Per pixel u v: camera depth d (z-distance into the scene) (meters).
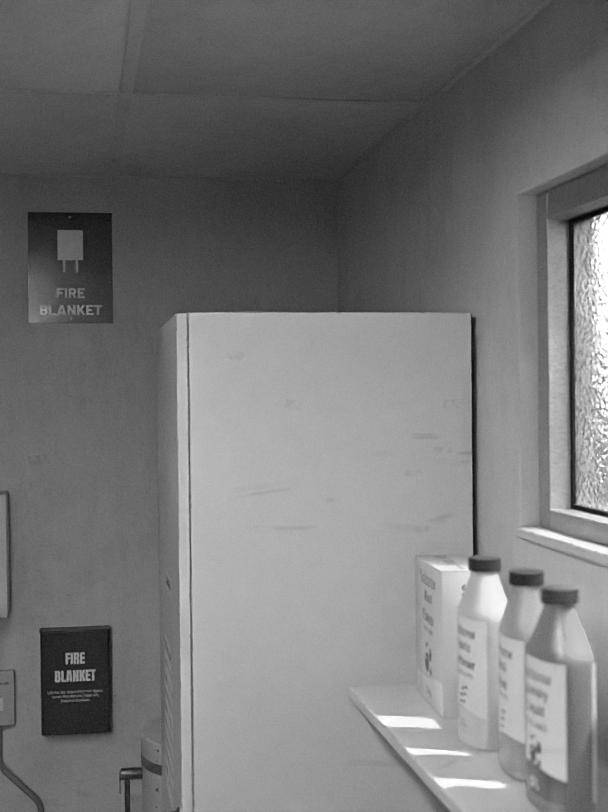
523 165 1.945
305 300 3.335
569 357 1.941
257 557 2.106
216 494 2.093
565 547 1.762
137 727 3.267
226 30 1.954
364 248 3.032
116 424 3.251
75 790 3.240
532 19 1.899
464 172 2.242
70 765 3.238
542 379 1.960
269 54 2.095
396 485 2.147
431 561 1.998
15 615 3.211
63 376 3.227
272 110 2.508
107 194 3.243
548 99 1.838
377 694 2.051
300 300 3.332
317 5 1.833
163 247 3.269
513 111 1.986
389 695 2.043
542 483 1.965
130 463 3.258
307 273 3.335
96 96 2.376
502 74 2.036
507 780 1.589
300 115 2.556
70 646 3.179
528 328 1.976
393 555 2.147
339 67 2.183
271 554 2.110
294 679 2.119
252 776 2.108
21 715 3.215
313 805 2.126
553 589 1.467
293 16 1.885
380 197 2.866
